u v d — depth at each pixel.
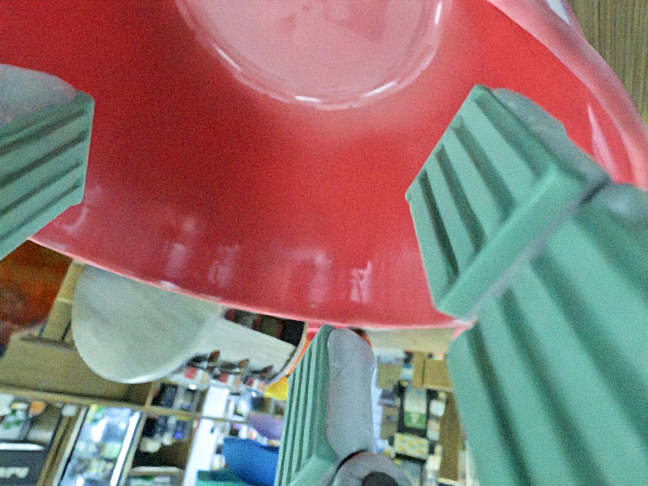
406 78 0.271
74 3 0.211
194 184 0.308
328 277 0.316
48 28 0.207
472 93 0.061
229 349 0.459
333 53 0.268
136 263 0.291
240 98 0.305
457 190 0.055
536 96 0.185
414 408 2.249
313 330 0.711
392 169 0.297
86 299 0.472
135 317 0.438
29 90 0.060
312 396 0.078
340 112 0.307
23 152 0.056
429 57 0.253
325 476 0.072
